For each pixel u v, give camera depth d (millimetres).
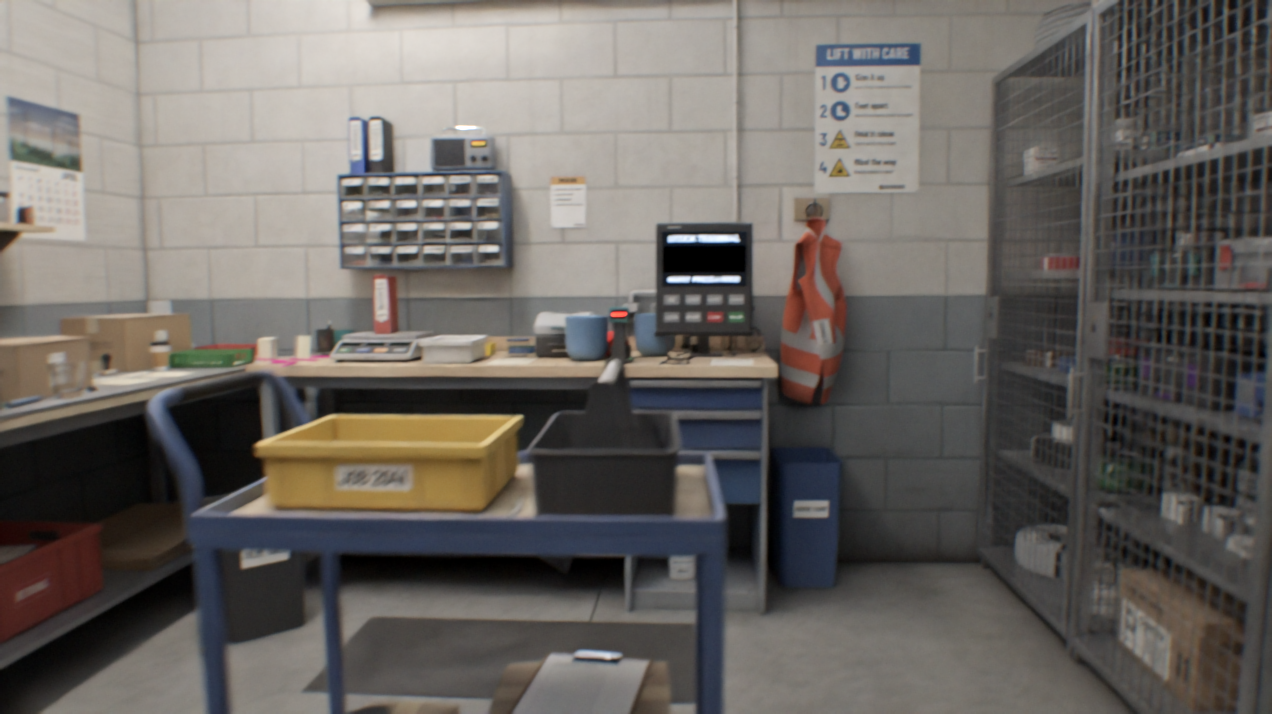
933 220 3325
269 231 3532
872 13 3265
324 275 3532
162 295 3596
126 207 3456
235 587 2676
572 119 3394
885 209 3336
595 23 3351
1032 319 3280
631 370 2846
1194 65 2831
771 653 2627
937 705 2282
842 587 3192
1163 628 2180
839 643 2694
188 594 3126
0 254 2700
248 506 1431
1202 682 2024
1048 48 2676
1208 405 1829
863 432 3428
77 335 2918
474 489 1383
